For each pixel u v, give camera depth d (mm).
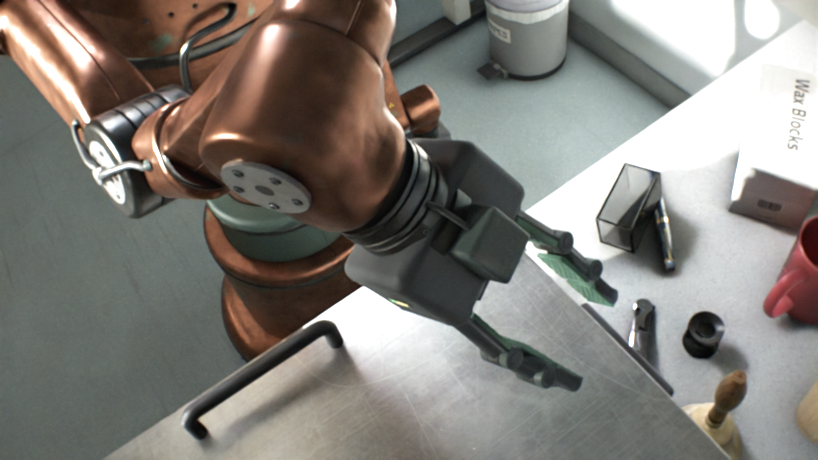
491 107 2218
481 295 438
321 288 1453
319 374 636
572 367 605
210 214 1524
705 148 921
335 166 346
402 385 619
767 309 739
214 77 486
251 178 353
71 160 2378
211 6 882
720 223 856
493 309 646
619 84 2198
